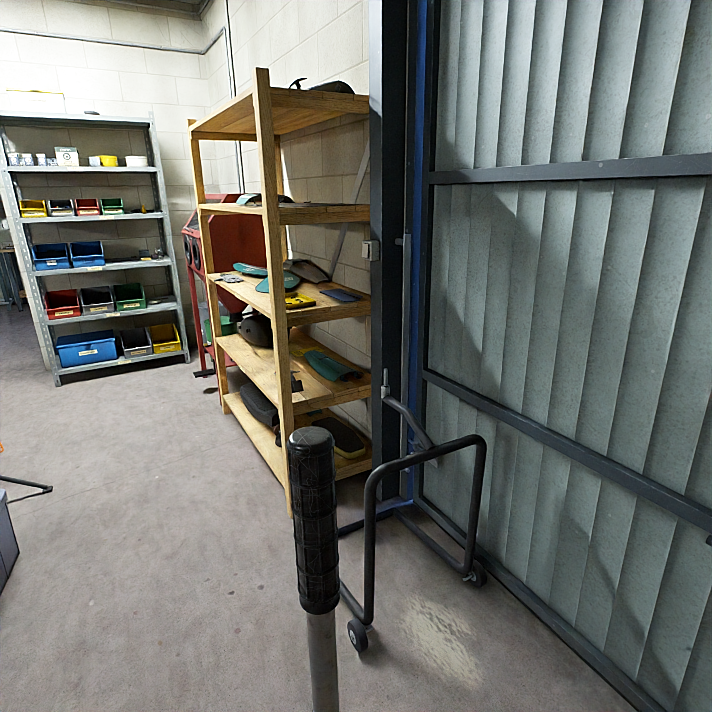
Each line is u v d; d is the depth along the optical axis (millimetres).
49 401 3176
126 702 1283
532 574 1544
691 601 1092
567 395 1295
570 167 1129
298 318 1787
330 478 443
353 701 1275
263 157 1513
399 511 1973
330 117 2021
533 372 1387
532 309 1341
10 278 5546
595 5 1044
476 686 1308
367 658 1392
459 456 1779
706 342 968
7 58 3107
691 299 978
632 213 1053
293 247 2738
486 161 1402
